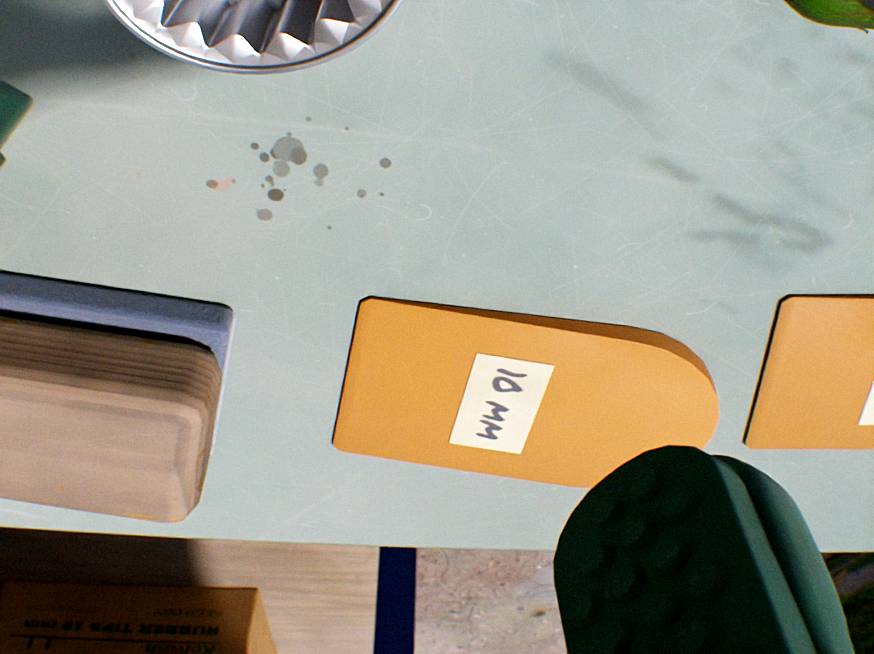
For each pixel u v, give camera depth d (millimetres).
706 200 239
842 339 265
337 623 1313
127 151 230
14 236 245
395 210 241
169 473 245
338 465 301
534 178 235
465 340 263
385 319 260
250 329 266
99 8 206
